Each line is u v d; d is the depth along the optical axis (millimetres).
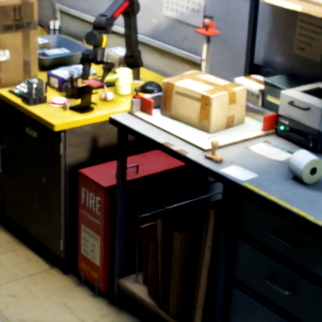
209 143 2894
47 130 3504
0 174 3978
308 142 2897
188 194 4015
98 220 3408
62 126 3396
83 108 3512
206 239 2835
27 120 3632
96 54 3551
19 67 3783
